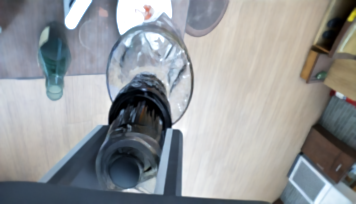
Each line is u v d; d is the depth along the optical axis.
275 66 2.252
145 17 0.496
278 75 2.370
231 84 1.980
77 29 0.440
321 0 2.181
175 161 0.076
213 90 1.880
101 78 1.271
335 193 3.578
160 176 0.067
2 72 0.401
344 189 3.617
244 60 1.923
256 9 1.713
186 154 2.098
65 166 0.068
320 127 3.945
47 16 0.399
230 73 1.900
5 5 0.364
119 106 0.105
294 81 2.658
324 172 3.703
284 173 4.272
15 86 1.033
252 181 3.433
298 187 4.187
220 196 3.007
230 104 2.118
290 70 2.473
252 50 1.921
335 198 3.586
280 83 2.477
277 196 4.825
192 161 2.214
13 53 0.396
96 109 1.345
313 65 2.487
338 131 3.770
